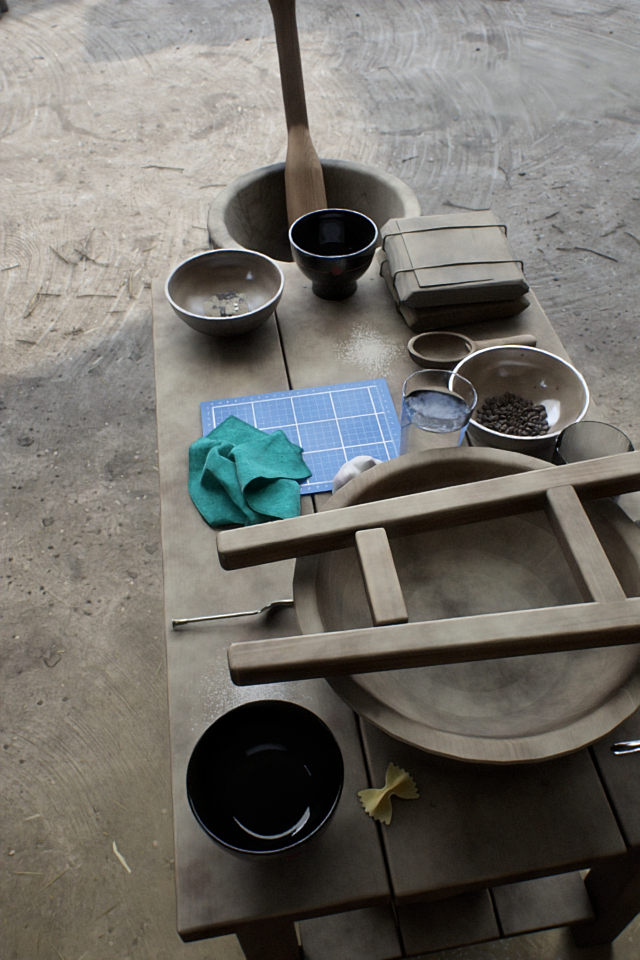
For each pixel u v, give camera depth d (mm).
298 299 1214
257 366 1117
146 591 1594
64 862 1268
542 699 763
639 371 1983
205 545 918
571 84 3030
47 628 1544
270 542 749
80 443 1862
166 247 2379
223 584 883
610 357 2019
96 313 2180
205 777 690
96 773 1359
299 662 668
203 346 1147
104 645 1517
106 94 3057
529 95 2978
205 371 1112
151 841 1285
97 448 1851
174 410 1063
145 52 3305
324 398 1068
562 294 2192
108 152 2762
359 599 824
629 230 2387
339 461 994
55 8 3644
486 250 1165
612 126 2809
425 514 767
